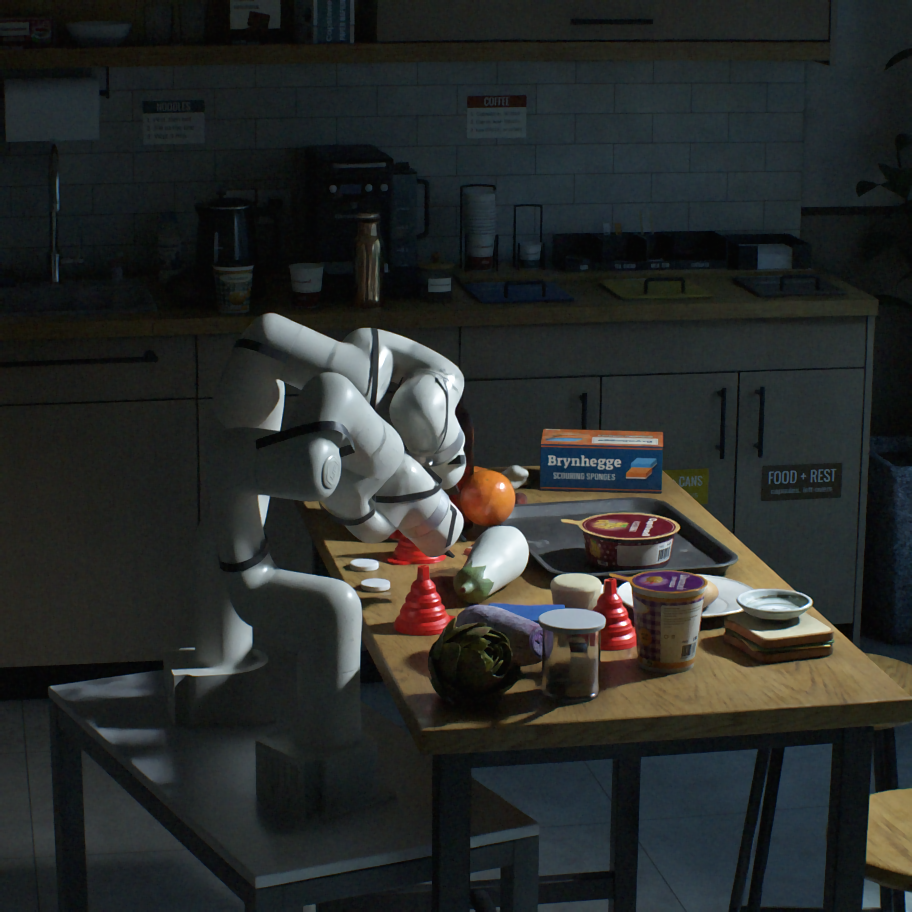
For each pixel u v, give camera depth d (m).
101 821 5.098
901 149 6.460
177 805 3.159
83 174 6.066
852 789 3.053
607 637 3.165
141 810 5.161
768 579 3.469
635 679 3.052
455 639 2.935
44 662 5.735
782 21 6.063
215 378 5.662
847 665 3.105
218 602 3.430
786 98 6.356
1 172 6.027
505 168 6.261
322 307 5.730
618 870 4.189
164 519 5.713
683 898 4.748
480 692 2.942
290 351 3.341
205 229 5.800
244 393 3.361
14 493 5.633
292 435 3.037
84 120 5.882
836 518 6.025
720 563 3.526
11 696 5.811
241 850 3.019
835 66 6.376
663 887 4.799
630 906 4.209
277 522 5.765
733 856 4.948
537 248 6.149
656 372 5.856
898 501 6.158
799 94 6.360
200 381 5.657
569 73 6.236
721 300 5.857
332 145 6.060
